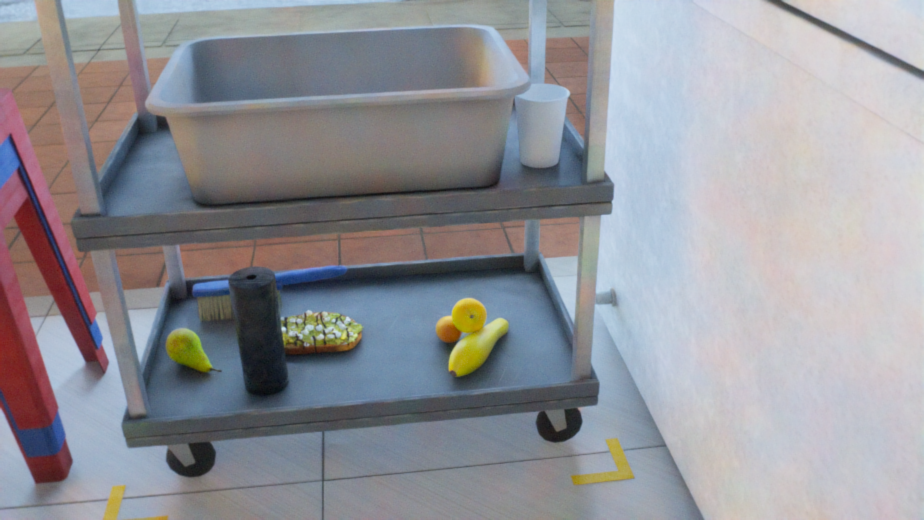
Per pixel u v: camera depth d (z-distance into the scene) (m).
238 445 1.518
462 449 1.505
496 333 1.523
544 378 1.460
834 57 0.847
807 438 0.964
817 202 0.907
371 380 1.460
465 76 1.530
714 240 1.186
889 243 0.785
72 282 1.594
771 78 0.987
